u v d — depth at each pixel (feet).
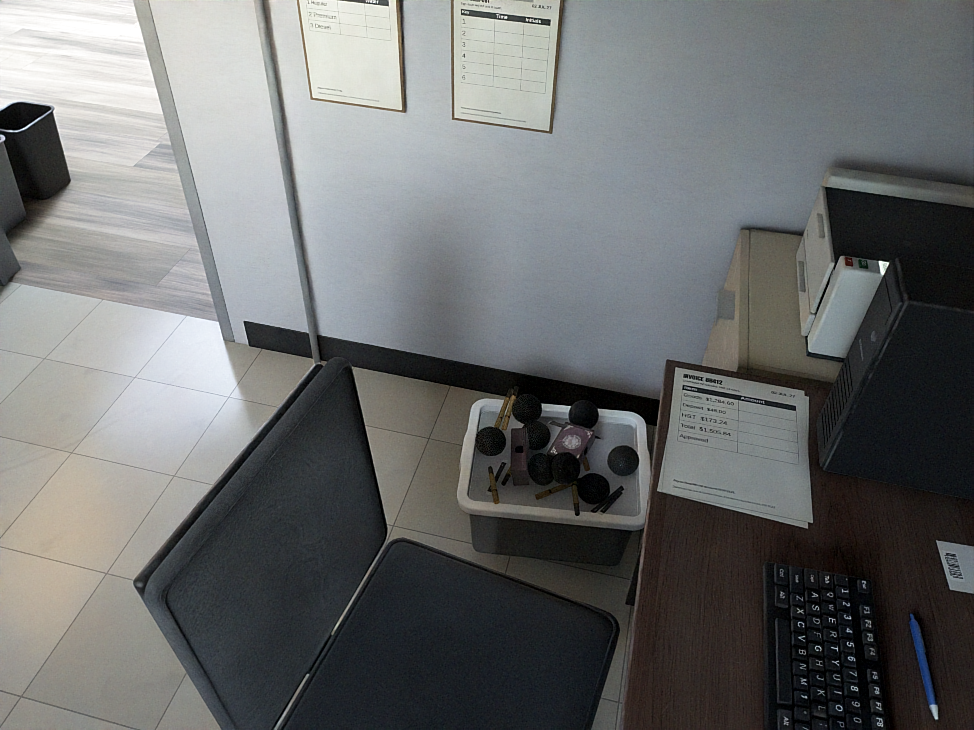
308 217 6.841
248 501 3.166
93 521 6.493
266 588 3.399
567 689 4.010
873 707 2.996
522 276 6.708
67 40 13.734
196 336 8.199
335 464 3.751
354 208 6.659
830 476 3.939
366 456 4.064
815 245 4.890
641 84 5.387
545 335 7.081
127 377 7.728
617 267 6.417
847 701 3.016
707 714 3.050
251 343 8.075
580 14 5.179
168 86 6.296
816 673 3.104
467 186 6.251
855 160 5.379
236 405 7.498
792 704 3.042
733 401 4.299
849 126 5.240
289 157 6.475
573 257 6.455
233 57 5.995
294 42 5.794
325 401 3.581
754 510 3.764
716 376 4.440
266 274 7.410
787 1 4.836
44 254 9.159
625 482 6.106
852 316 4.466
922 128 5.137
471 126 5.899
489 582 4.473
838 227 4.720
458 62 5.518
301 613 3.744
